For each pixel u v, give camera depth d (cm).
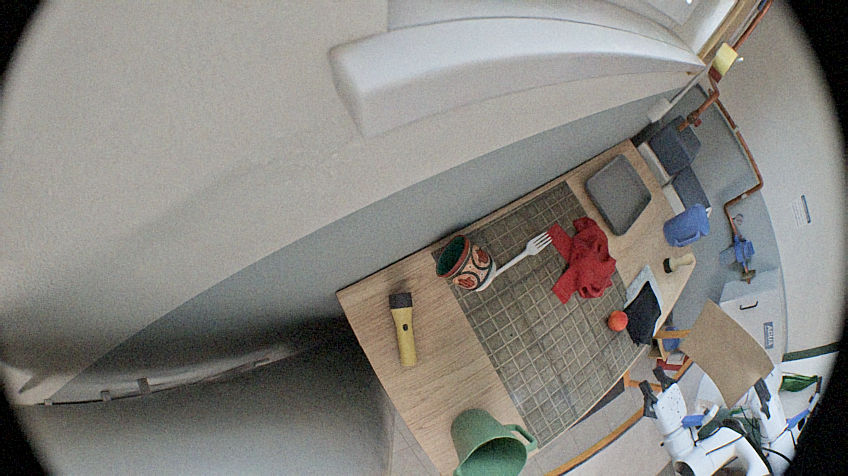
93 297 8.9
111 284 10.1
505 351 49.9
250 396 32.1
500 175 37.3
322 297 52.7
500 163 32.4
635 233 60.7
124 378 28.7
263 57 7.3
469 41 8.9
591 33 11.2
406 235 41.4
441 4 10.2
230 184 12.3
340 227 26.0
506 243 57.6
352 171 18.2
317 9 6.7
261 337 62.6
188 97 6.5
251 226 17.1
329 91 10.9
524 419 44.7
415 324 51.4
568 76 11.7
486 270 46.8
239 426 22.4
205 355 49.0
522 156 34.2
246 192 13.7
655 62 13.7
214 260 17.7
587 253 54.0
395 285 53.8
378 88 7.8
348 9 7.3
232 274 21.7
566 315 52.6
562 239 58.4
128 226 8.6
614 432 42.7
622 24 14.1
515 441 33.3
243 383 36.7
